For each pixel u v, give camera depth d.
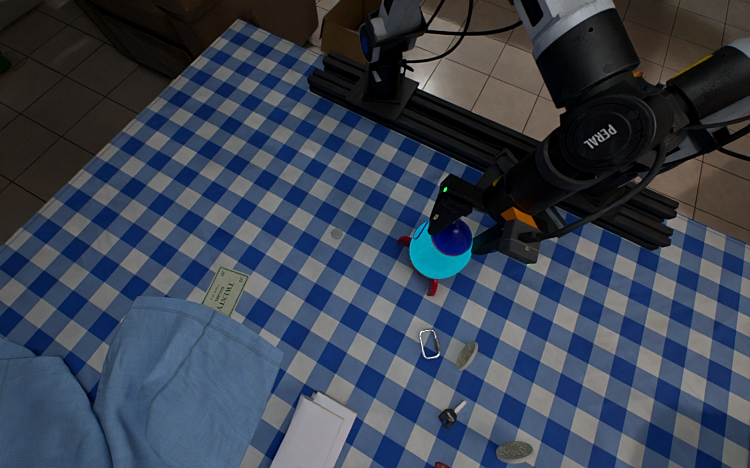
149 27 1.173
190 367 0.492
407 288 0.547
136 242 0.565
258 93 0.695
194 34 1.077
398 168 0.634
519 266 0.566
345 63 0.686
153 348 0.501
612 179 0.507
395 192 0.614
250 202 0.599
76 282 0.537
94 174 0.613
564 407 0.486
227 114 0.673
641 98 0.201
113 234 0.570
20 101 1.558
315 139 0.655
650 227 0.561
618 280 0.561
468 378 0.497
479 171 0.636
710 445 0.472
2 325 0.510
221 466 0.445
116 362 0.477
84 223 0.576
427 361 0.505
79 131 1.502
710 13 1.915
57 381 0.465
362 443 0.463
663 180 1.478
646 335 0.527
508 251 0.272
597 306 0.543
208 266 0.553
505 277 0.558
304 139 0.654
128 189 0.603
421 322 0.527
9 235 1.309
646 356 0.515
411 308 0.535
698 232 0.598
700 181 1.481
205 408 0.472
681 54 1.783
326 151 0.645
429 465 0.455
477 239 0.417
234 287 0.540
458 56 1.737
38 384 0.466
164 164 0.625
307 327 0.520
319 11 1.842
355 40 1.465
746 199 1.451
